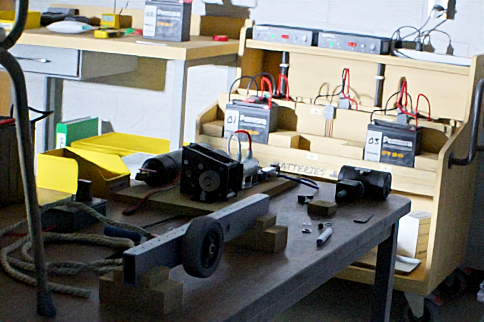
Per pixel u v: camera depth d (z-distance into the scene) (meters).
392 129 3.593
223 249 1.932
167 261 1.649
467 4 3.983
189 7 4.067
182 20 4.037
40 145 4.881
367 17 4.145
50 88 4.696
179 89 3.930
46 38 4.041
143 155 2.680
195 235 1.664
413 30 4.089
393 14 4.103
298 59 4.209
